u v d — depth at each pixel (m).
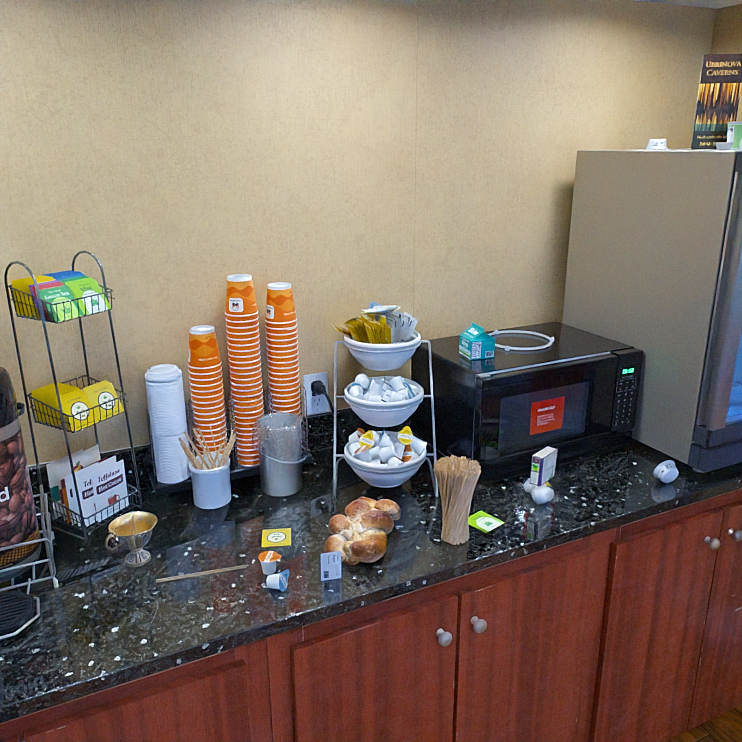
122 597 1.302
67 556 1.433
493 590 1.473
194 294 1.673
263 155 1.653
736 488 1.750
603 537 1.615
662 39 2.082
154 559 1.420
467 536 1.472
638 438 1.917
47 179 1.467
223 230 1.660
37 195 1.467
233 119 1.599
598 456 1.874
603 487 1.705
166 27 1.486
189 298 1.670
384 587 1.326
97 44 1.439
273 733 1.338
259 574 1.368
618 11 1.984
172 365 1.640
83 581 1.351
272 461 1.642
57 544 1.476
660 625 1.785
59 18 1.398
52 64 1.414
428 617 1.410
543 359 1.761
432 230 1.916
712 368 1.695
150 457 1.718
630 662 1.772
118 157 1.515
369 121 1.746
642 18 2.028
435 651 1.446
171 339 1.679
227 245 1.675
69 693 1.095
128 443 1.704
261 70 1.597
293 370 1.730
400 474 1.618
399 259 1.895
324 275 1.810
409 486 1.715
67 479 1.493
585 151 1.946
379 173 1.798
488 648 1.517
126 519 1.422
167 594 1.309
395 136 1.789
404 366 2.001
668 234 1.730
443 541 1.477
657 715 1.899
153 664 1.147
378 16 1.682
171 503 1.641
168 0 1.474
